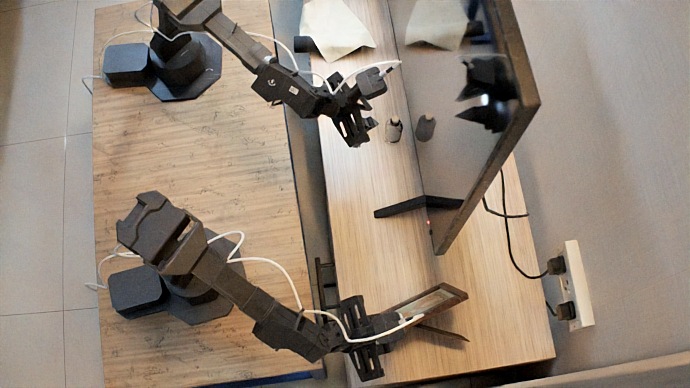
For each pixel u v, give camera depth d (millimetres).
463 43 817
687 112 727
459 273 1290
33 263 1814
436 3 939
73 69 2043
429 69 1062
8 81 2029
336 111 1117
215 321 1283
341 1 1513
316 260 1374
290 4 2130
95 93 1460
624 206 936
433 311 1135
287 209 1365
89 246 1835
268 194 1377
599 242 1043
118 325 1276
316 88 1065
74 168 1920
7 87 2021
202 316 1277
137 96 1457
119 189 1378
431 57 1032
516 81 634
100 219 1353
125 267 1318
